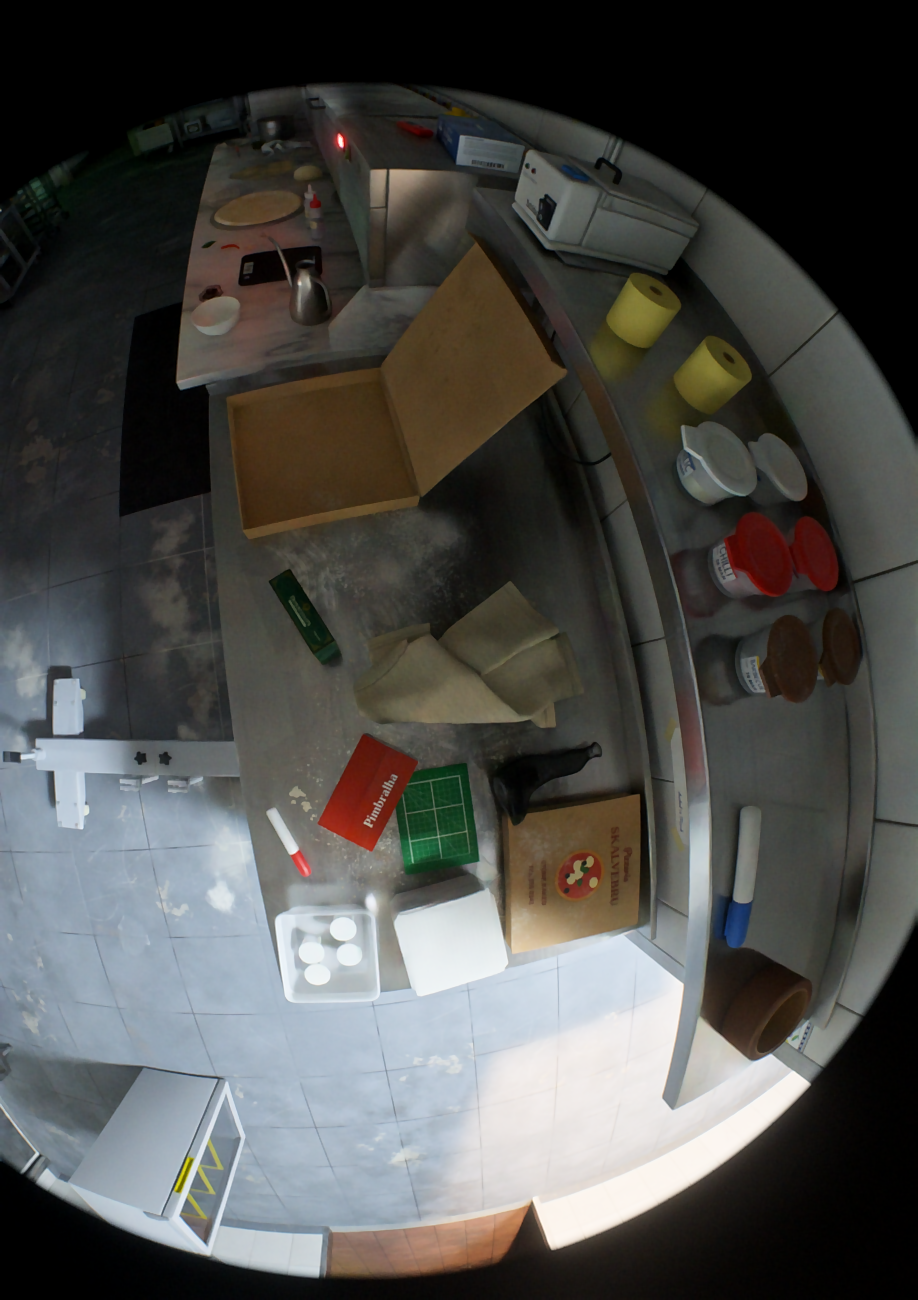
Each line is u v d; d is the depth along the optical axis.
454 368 0.555
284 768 0.687
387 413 0.742
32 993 1.448
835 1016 0.199
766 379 0.271
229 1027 1.452
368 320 0.687
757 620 0.281
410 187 0.393
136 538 1.639
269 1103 1.409
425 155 0.363
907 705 0.196
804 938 0.253
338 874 0.671
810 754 0.270
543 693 0.666
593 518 0.674
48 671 1.590
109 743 1.365
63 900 1.500
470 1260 1.171
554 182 0.229
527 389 0.457
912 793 0.182
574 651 0.703
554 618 0.708
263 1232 1.177
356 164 0.404
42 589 1.624
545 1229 0.960
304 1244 1.089
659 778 0.650
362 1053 1.441
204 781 1.550
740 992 0.248
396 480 0.728
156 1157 0.870
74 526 1.649
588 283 0.316
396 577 0.715
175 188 1.967
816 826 0.264
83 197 2.049
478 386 0.525
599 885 0.624
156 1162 0.843
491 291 0.452
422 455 0.663
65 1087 1.386
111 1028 1.441
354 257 0.796
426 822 0.673
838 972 0.221
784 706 0.275
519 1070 1.422
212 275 0.795
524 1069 1.422
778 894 0.259
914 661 0.184
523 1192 1.305
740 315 0.265
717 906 0.260
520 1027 1.447
